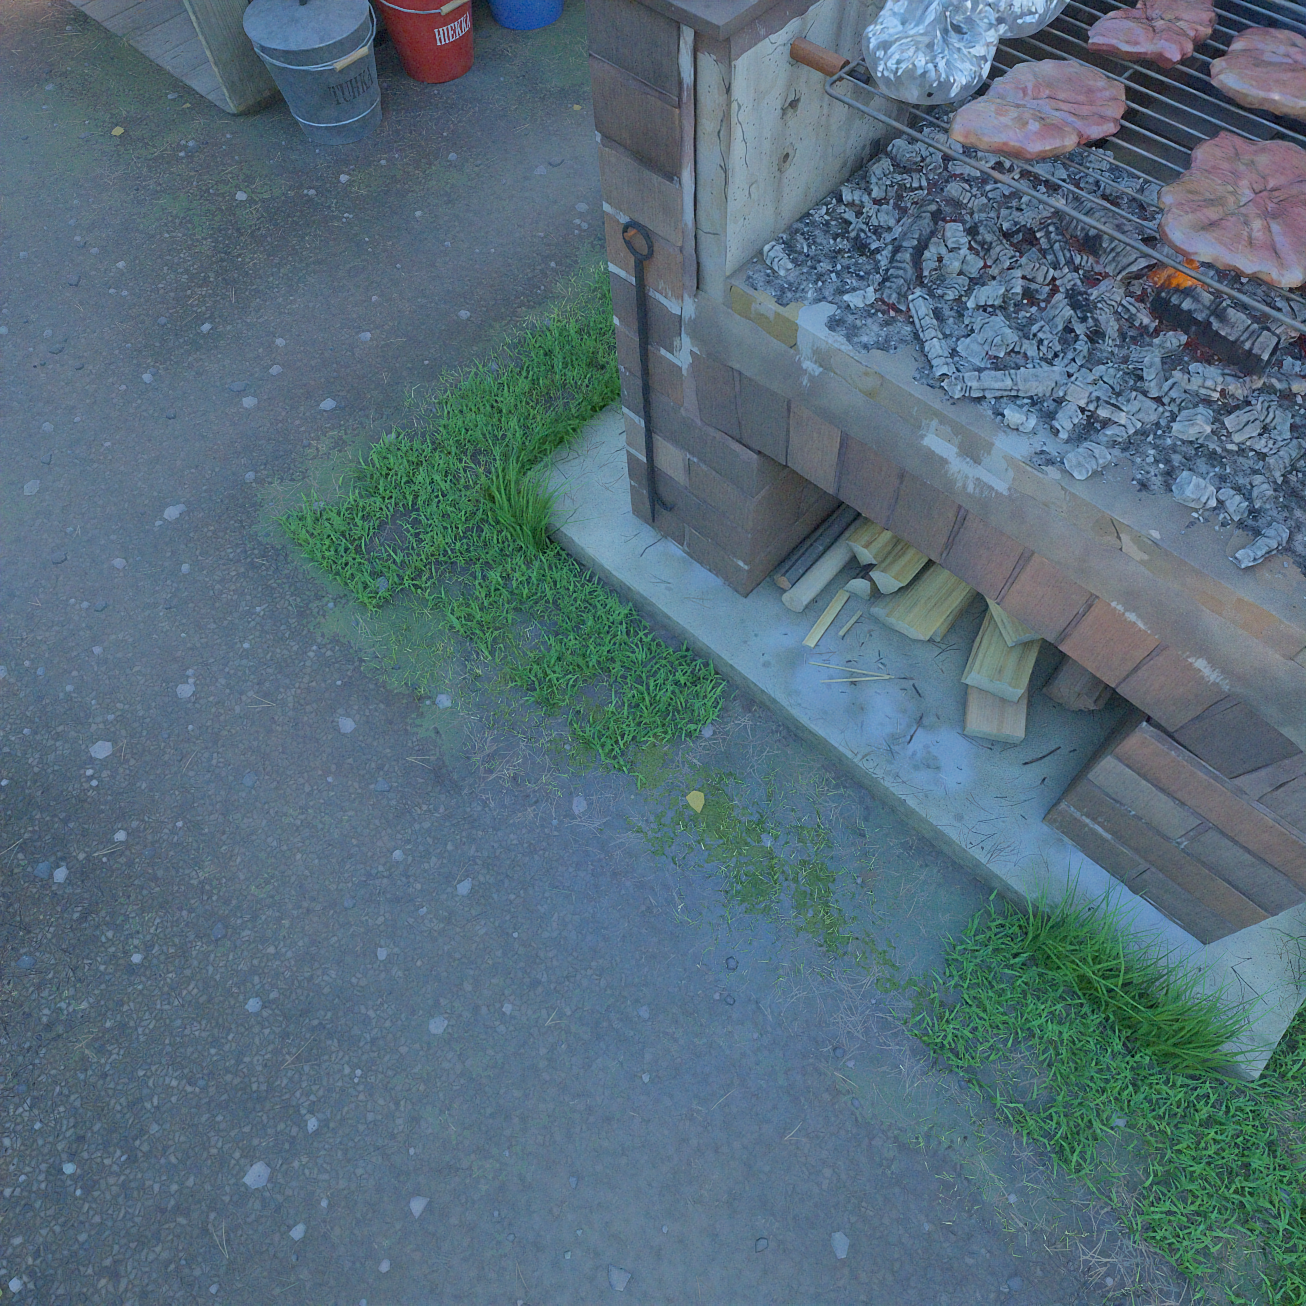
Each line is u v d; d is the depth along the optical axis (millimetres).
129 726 1630
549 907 1466
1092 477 970
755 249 1130
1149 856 1295
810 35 963
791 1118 1322
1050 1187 1274
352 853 1516
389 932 1456
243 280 2140
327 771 1582
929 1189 1277
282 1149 1321
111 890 1498
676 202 1070
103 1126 1341
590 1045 1373
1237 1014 1255
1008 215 1121
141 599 1750
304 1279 1248
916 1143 1303
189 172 2325
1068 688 1498
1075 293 1054
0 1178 1313
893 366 1048
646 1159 1303
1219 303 996
